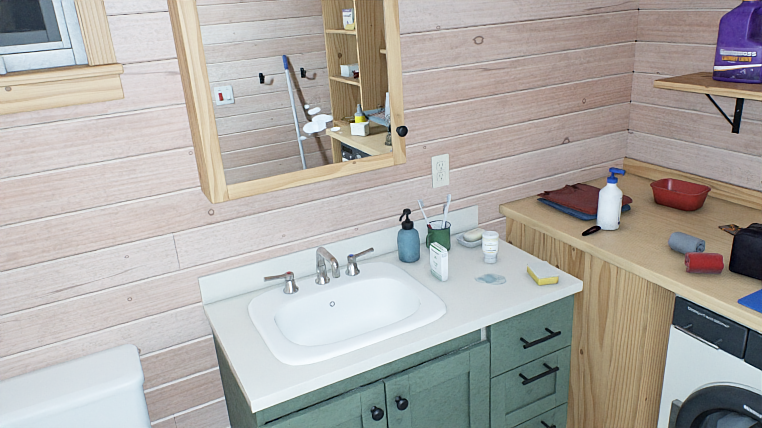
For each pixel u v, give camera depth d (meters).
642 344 1.767
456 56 1.940
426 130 1.969
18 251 1.497
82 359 1.620
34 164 1.457
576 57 2.185
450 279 1.809
